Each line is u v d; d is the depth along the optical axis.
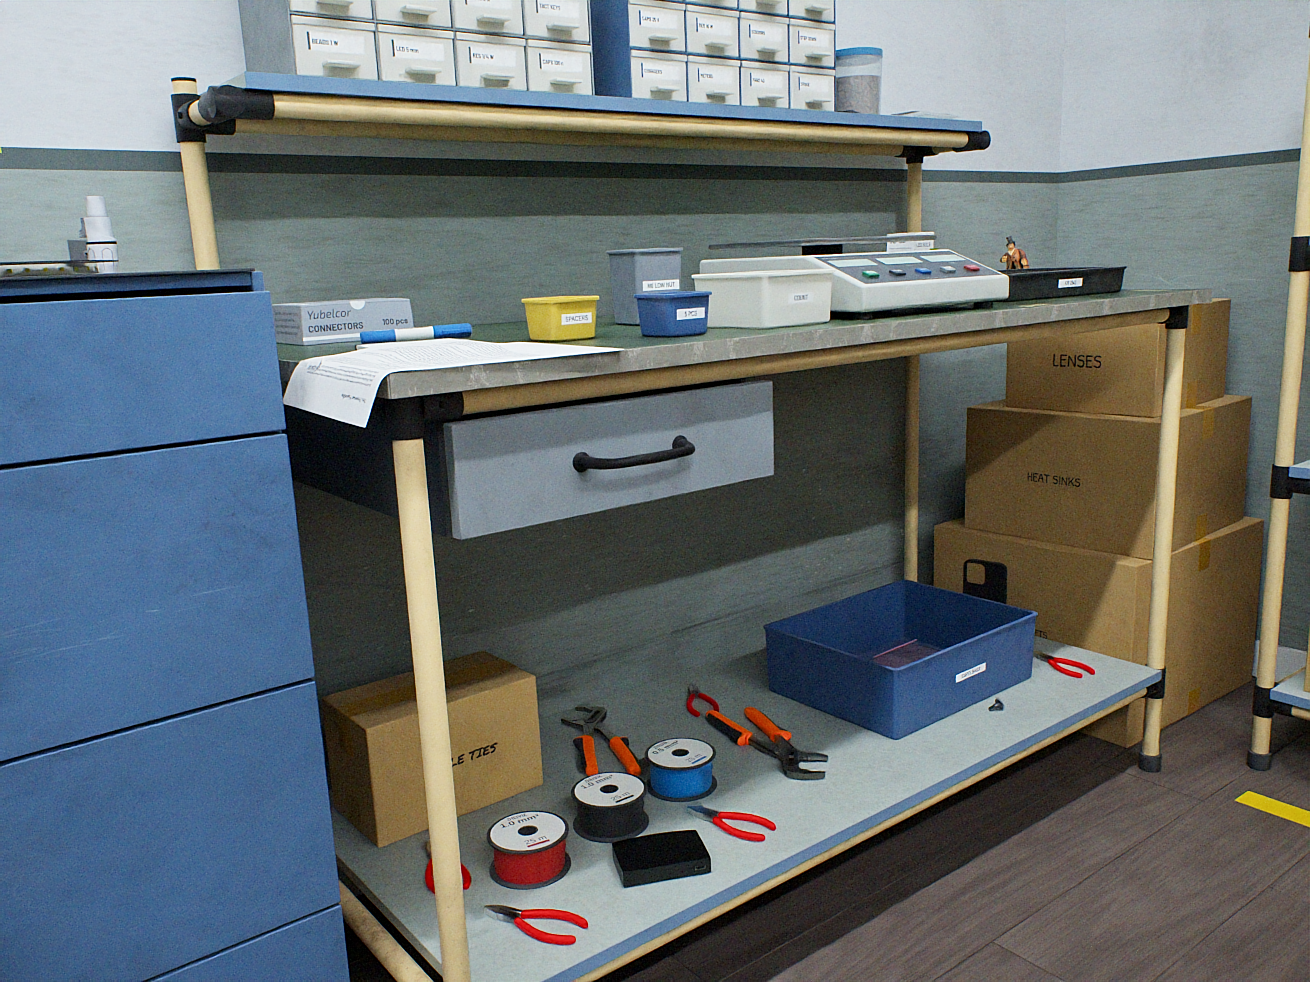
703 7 1.609
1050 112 2.497
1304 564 2.265
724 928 1.563
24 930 0.929
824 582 2.257
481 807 1.528
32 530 0.888
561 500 1.082
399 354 1.053
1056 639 2.146
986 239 2.421
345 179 1.521
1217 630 2.220
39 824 0.924
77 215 1.327
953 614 2.017
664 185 1.859
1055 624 2.143
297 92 1.267
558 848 1.349
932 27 2.213
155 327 0.923
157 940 1.000
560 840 1.339
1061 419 2.100
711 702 1.842
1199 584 2.143
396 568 1.655
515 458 1.043
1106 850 1.722
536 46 1.451
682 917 1.271
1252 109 2.202
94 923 0.964
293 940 1.083
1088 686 1.859
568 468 1.082
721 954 1.506
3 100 1.264
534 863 1.327
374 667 1.657
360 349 1.170
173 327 0.931
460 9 1.380
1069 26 2.476
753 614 2.143
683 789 1.526
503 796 1.548
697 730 1.751
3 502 0.873
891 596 2.079
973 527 2.291
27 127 1.283
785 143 1.936
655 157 1.839
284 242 1.482
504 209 1.679
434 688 1.032
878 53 1.899
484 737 1.514
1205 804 1.849
